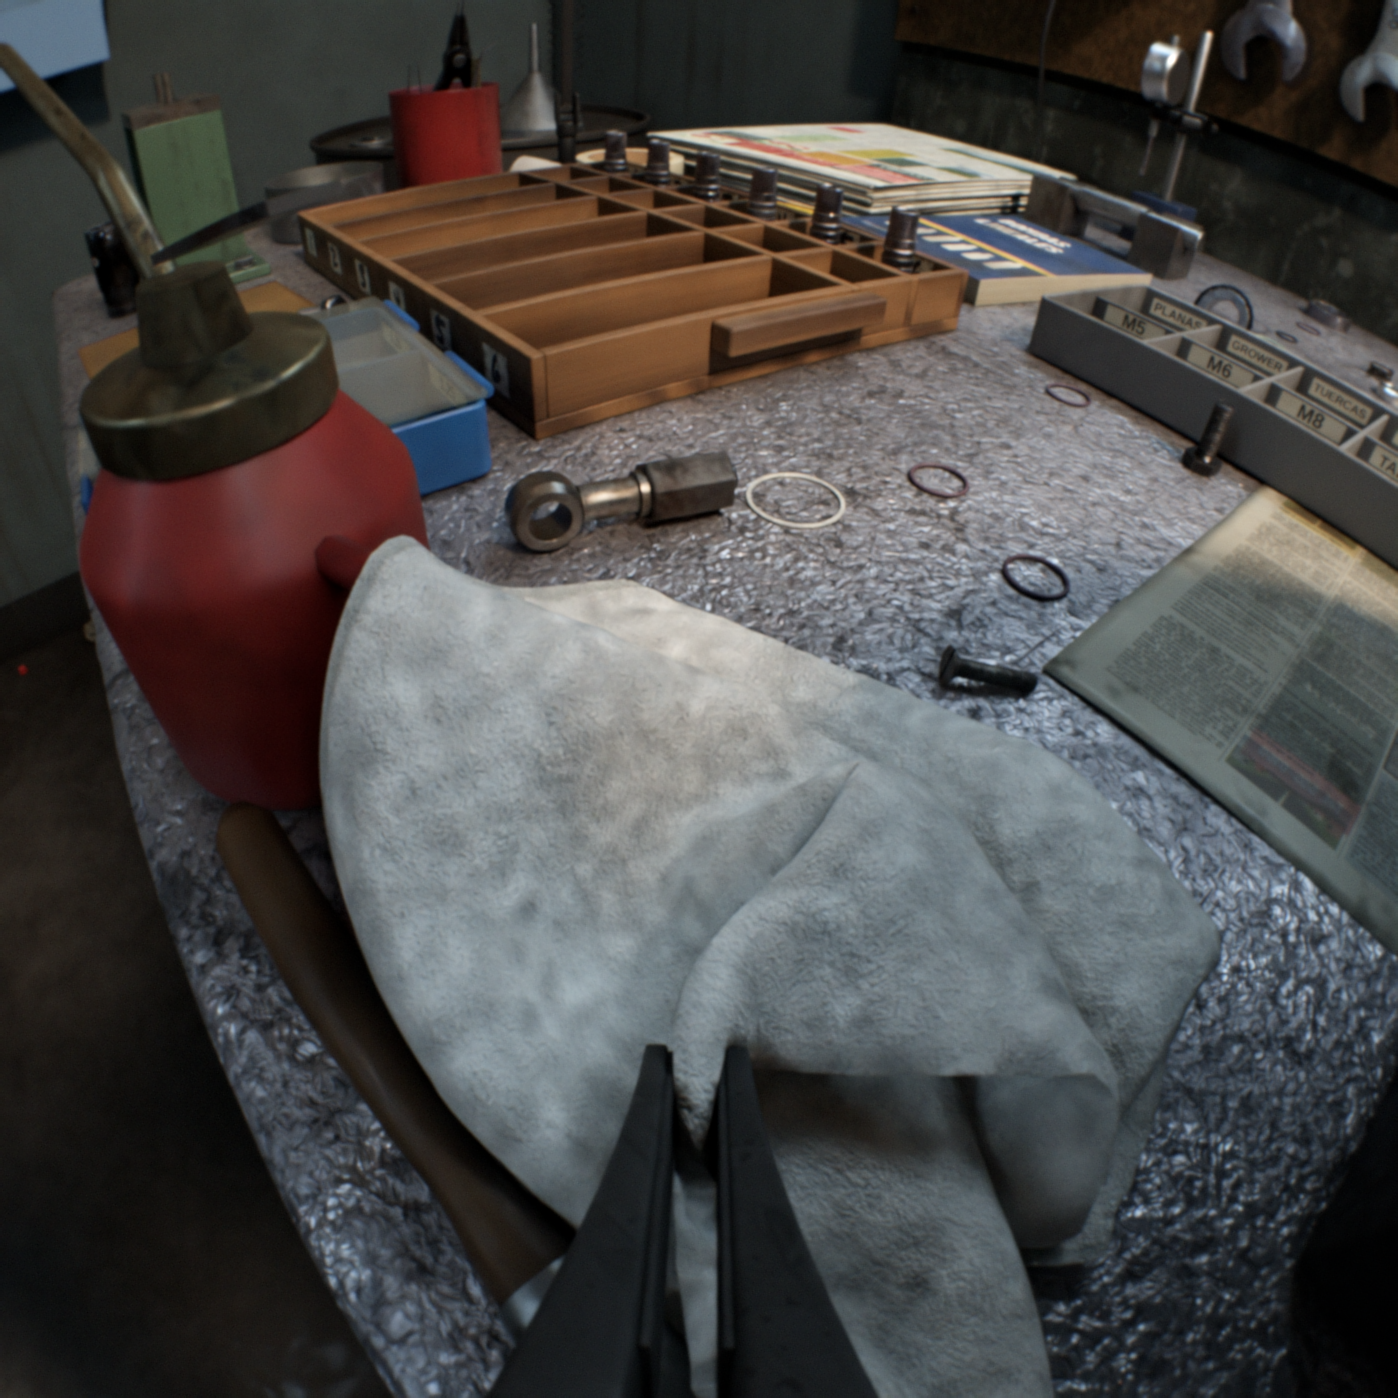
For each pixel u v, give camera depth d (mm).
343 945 146
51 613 1472
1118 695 225
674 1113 115
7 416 1195
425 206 476
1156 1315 112
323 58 1182
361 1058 130
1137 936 135
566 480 251
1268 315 577
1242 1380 101
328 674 133
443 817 126
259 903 150
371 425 166
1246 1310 110
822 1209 111
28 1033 925
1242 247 687
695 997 117
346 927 165
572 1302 66
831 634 239
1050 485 312
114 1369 642
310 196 93
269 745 166
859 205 594
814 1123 119
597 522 274
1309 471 311
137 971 1022
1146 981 129
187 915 165
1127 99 703
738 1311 66
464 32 496
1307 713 223
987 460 322
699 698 160
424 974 119
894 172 626
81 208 1077
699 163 488
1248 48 556
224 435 130
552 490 244
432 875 124
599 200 490
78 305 470
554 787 141
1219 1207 126
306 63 1169
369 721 127
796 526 276
